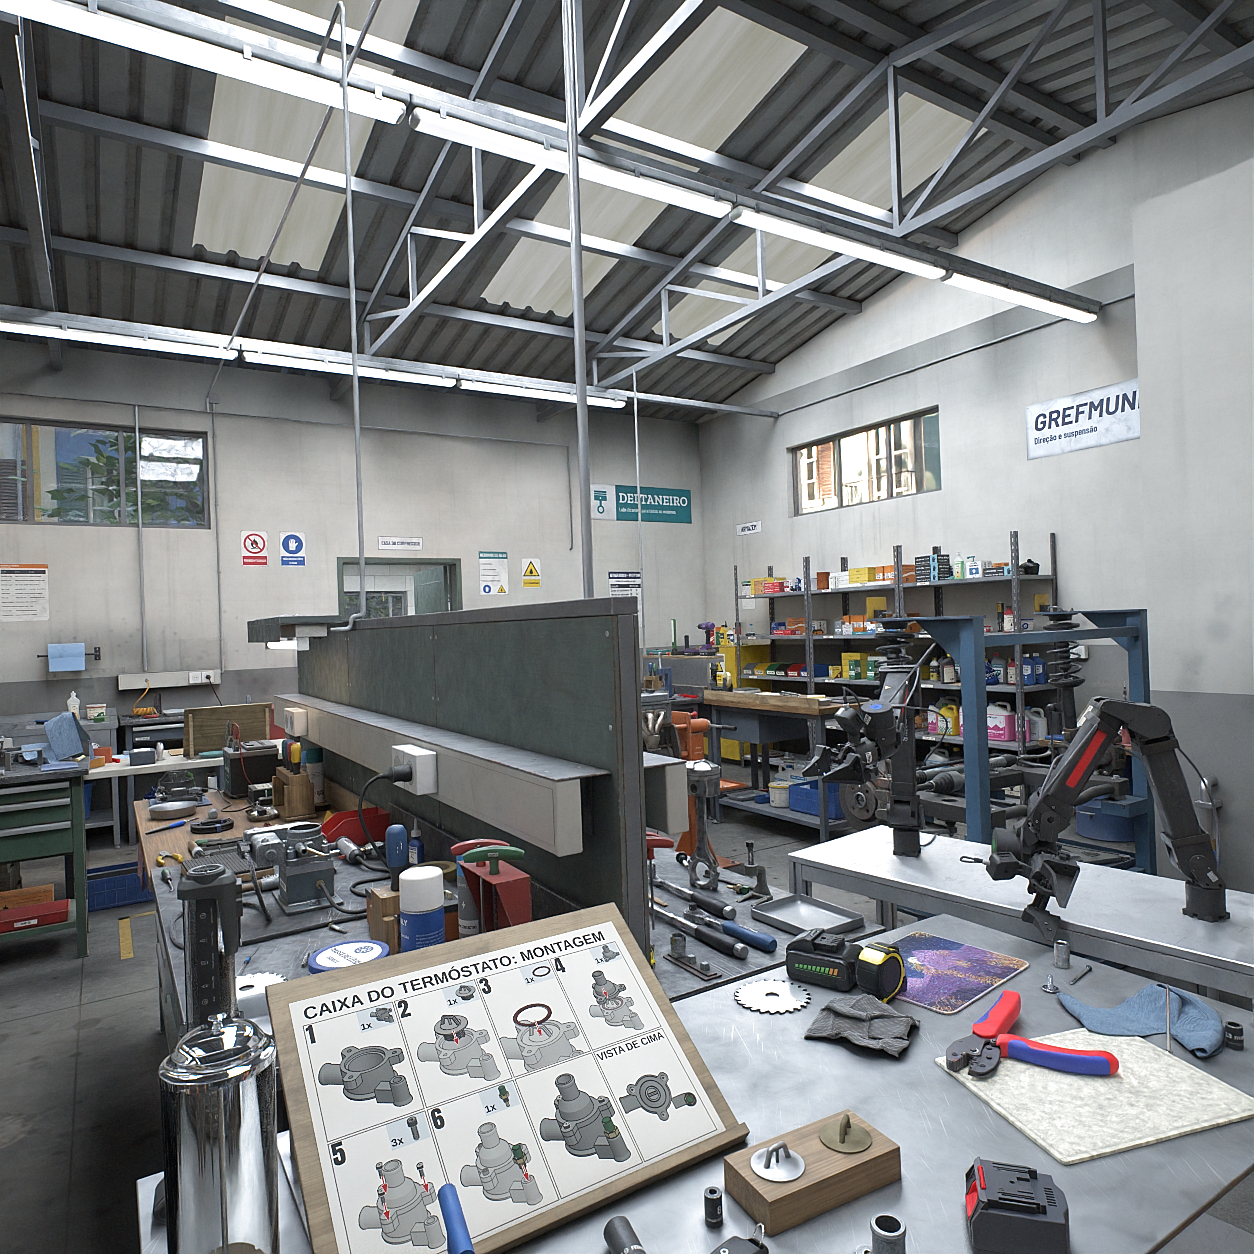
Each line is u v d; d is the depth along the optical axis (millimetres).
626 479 8983
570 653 1454
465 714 1884
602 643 1360
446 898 1526
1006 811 3080
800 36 4443
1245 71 4574
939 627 3056
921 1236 803
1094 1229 804
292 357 5933
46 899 4045
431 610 8464
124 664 6496
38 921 3835
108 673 6439
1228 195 2321
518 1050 968
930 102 5058
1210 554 2385
